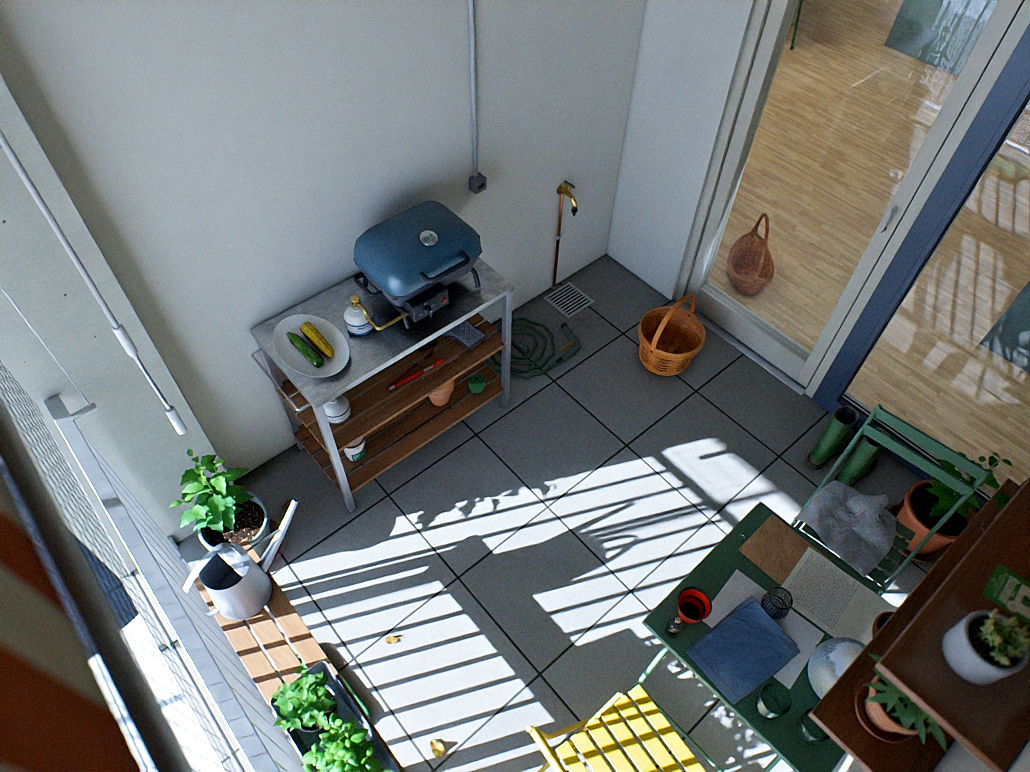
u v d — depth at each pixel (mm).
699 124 3168
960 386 3591
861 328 3083
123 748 420
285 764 2002
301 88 2228
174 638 2755
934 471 2438
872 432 2529
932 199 2564
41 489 555
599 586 2912
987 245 4263
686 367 3620
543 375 3591
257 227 2437
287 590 2880
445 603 2857
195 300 2452
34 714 330
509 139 3008
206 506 2631
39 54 1716
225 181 2251
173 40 1896
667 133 3337
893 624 1578
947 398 3542
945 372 3646
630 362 3653
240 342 2706
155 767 432
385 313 2742
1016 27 2118
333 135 2413
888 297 2905
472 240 2627
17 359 2026
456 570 2944
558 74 2963
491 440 3344
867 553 2522
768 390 3555
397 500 3140
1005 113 2250
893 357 3703
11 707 312
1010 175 4702
